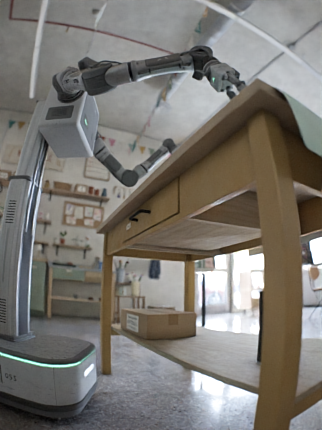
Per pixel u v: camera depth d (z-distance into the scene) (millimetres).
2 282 813
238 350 729
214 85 631
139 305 4173
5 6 2054
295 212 398
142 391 994
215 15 2570
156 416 729
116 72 653
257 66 3389
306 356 533
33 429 488
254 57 3217
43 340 873
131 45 3137
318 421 498
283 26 2541
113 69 653
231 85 618
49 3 2226
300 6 2131
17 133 4243
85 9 2438
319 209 847
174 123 5028
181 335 1028
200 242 1128
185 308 1559
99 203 4644
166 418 713
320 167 526
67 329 2558
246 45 3014
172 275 4884
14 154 4114
